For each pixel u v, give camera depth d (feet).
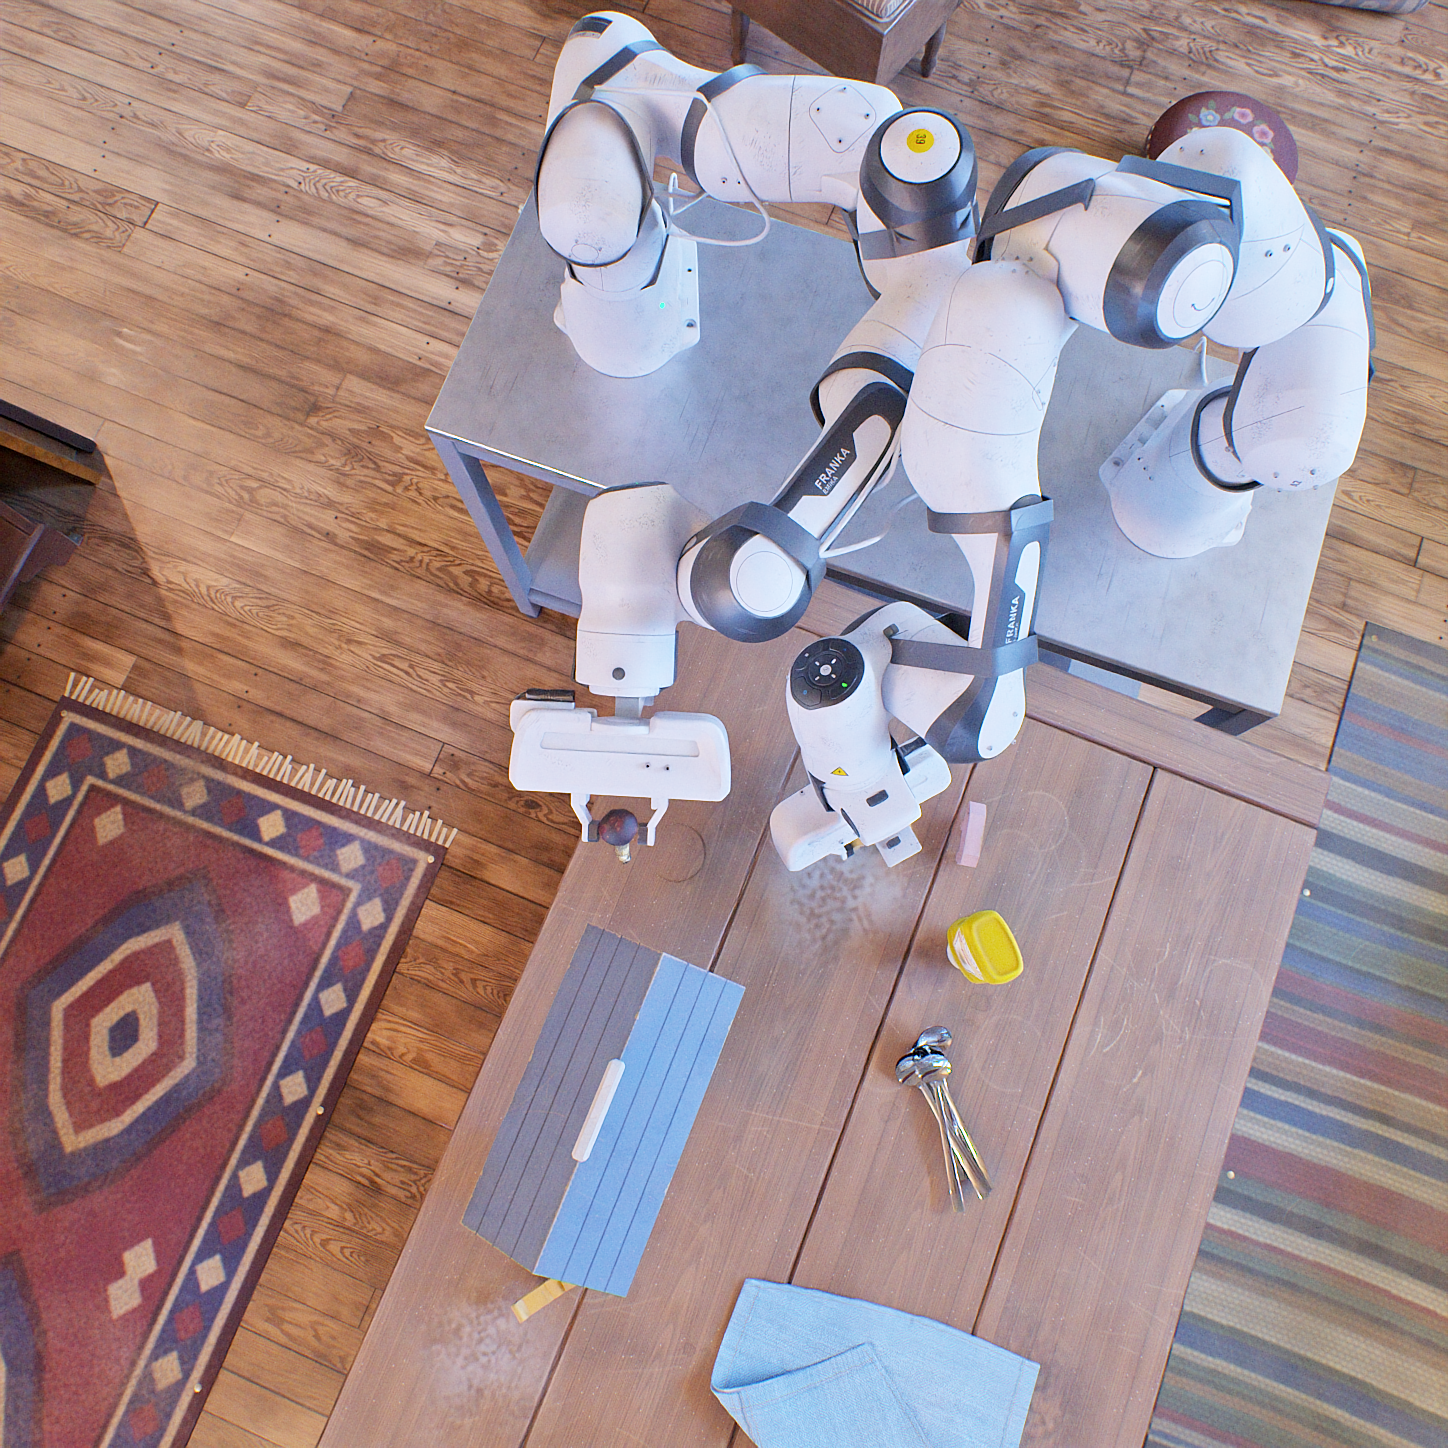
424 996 6.567
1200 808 4.308
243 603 7.105
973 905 4.225
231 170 7.812
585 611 3.318
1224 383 3.942
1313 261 3.098
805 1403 3.813
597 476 4.677
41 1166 6.338
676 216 4.955
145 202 7.753
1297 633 4.532
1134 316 2.723
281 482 7.290
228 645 7.042
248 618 7.082
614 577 3.230
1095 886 4.242
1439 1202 6.315
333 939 6.624
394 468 7.314
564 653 7.037
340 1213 6.302
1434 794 6.835
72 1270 6.218
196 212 7.737
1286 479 3.487
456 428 4.724
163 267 7.640
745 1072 4.087
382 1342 3.884
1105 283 2.749
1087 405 4.755
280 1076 6.450
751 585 3.033
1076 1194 3.997
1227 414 3.655
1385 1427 6.060
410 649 7.040
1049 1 8.147
